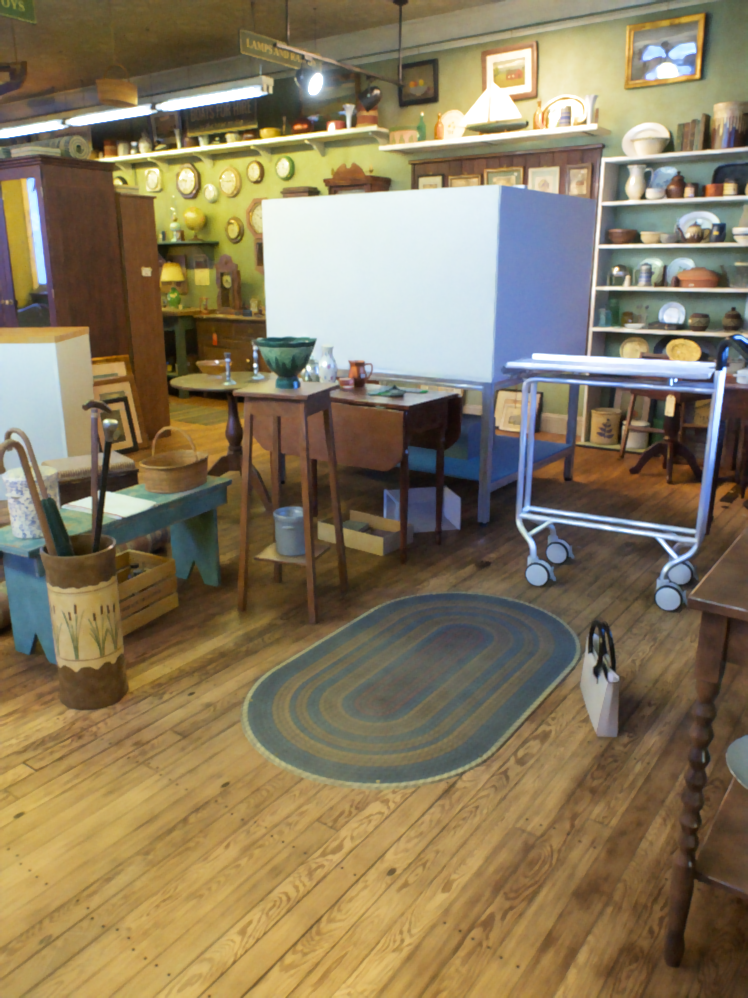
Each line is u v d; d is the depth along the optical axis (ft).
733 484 16.068
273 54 18.416
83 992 4.928
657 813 6.506
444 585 11.105
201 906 5.583
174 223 26.689
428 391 12.191
